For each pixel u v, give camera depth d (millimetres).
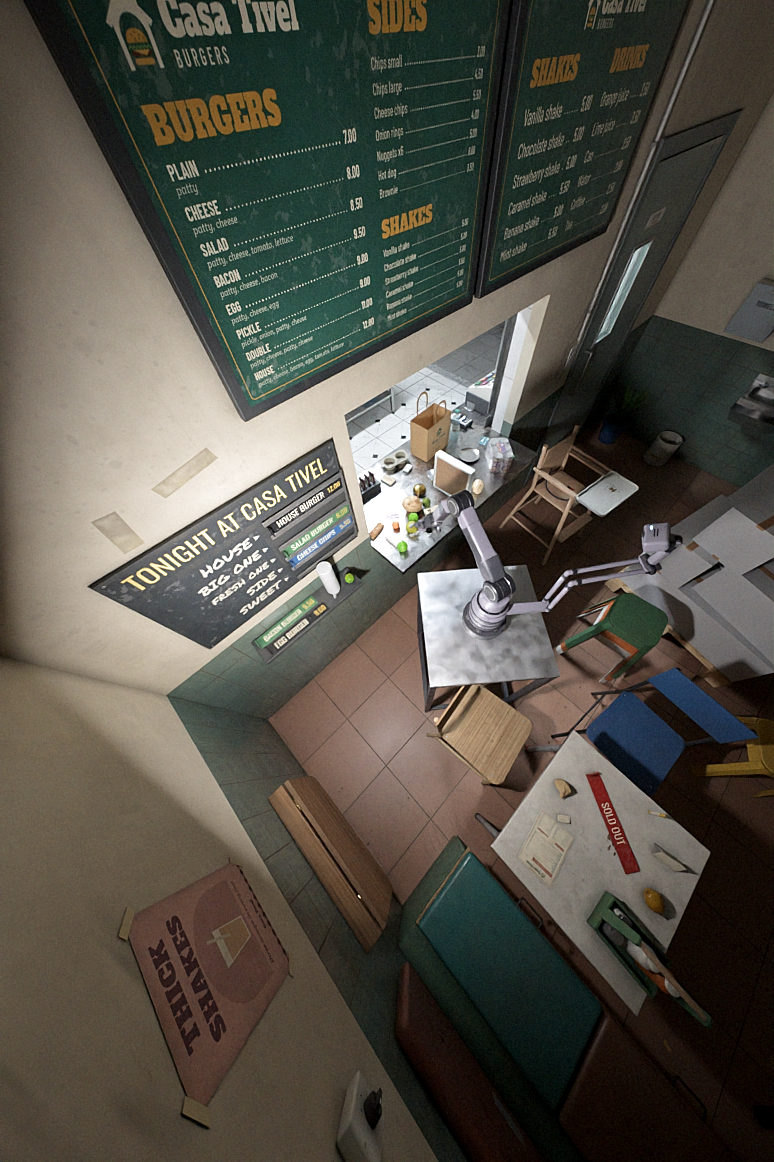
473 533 1171
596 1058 1198
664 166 1562
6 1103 363
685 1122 1124
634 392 3327
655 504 3121
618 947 1142
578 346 2135
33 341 542
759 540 1711
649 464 3396
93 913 564
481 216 976
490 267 1126
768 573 1882
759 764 1682
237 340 724
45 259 503
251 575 1230
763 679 2292
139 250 564
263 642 1520
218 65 490
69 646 909
